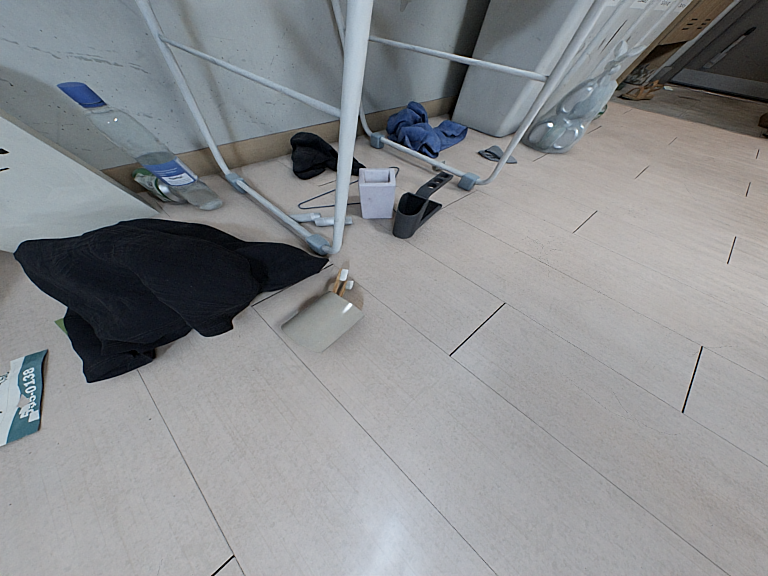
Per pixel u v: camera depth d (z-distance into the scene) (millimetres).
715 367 290
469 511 196
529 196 508
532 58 511
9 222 287
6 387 227
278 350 268
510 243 408
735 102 1223
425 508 195
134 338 217
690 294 362
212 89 377
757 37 1134
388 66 532
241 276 225
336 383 251
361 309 308
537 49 495
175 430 217
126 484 193
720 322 333
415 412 238
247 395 238
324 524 186
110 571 165
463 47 619
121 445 208
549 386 263
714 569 184
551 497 205
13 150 248
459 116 722
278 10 349
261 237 379
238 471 202
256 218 406
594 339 303
